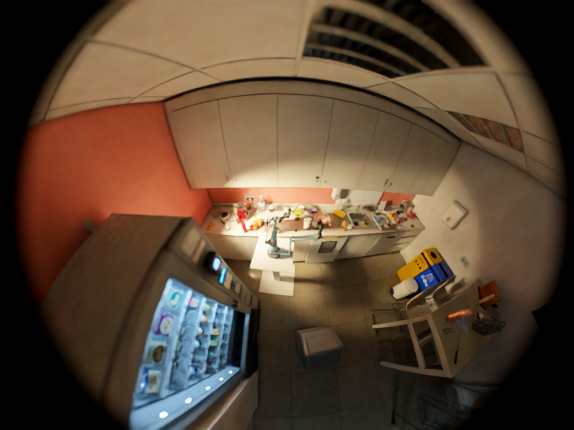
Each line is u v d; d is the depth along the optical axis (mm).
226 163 1229
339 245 1827
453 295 896
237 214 1706
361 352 1026
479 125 304
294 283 1901
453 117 468
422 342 551
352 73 512
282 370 913
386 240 1874
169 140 927
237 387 453
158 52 150
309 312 1542
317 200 2012
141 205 701
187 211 1347
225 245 1777
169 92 561
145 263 257
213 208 1955
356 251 2029
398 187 1475
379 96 997
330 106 902
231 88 767
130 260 246
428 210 1661
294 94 861
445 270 1080
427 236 1653
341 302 1638
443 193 1344
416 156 1152
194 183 1352
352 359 972
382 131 1014
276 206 2046
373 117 933
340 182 1433
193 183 1360
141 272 231
